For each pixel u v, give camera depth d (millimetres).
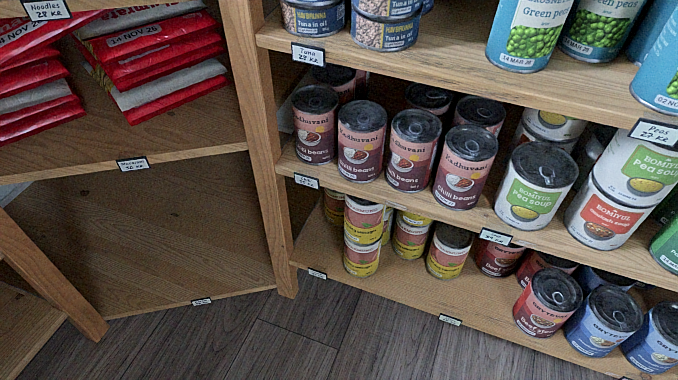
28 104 657
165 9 666
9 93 629
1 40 586
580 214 611
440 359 989
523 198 602
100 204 1211
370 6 487
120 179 1272
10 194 1210
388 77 893
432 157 645
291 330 1031
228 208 1205
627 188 534
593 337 770
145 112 726
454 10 592
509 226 648
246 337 1019
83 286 1046
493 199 677
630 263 608
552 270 807
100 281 1055
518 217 628
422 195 687
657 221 650
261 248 1121
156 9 661
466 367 978
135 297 1028
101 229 1156
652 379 789
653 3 479
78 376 959
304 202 1221
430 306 878
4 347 838
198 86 765
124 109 698
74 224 1166
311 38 542
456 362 985
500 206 647
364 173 685
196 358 986
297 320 1047
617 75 495
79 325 936
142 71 668
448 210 667
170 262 1091
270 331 1029
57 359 983
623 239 605
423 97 676
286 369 972
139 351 996
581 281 842
